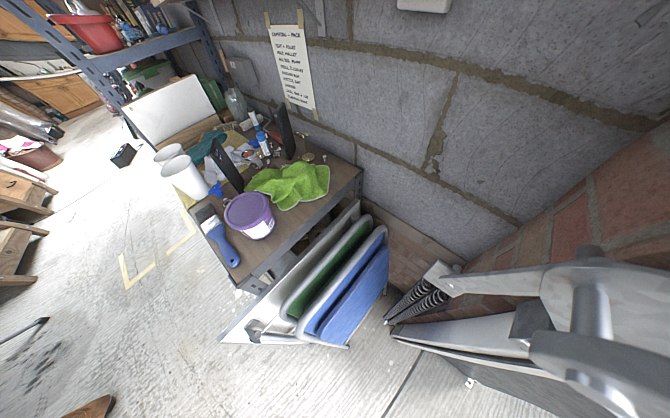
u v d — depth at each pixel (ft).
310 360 3.059
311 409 2.599
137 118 1.718
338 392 2.749
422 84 0.963
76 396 2.556
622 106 0.488
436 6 0.633
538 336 0.308
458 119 0.955
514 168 0.904
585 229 0.553
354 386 2.796
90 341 3.050
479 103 0.835
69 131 10.563
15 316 3.379
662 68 0.415
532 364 0.589
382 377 2.858
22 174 6.023
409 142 1.274
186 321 3.430
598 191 0.569
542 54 0.559
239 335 1.392
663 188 0.378
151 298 3.689
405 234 2.089
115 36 1.551
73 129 10.726
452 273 0.778
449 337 1.272
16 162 6.249
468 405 2.476
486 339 0.879
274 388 2.786
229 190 1.715
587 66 0.492
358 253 1.592
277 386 2.806
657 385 0.177
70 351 2.942
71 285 3.788
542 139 0.734
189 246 4.529
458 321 1.310
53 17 1.268
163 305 3.608
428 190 1.440
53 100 11.241
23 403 2.566
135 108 1.659
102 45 1.503
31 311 3.424
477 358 0.961
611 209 0.480
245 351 3.139
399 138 1.309
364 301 2.085
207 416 2.466
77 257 4.299
